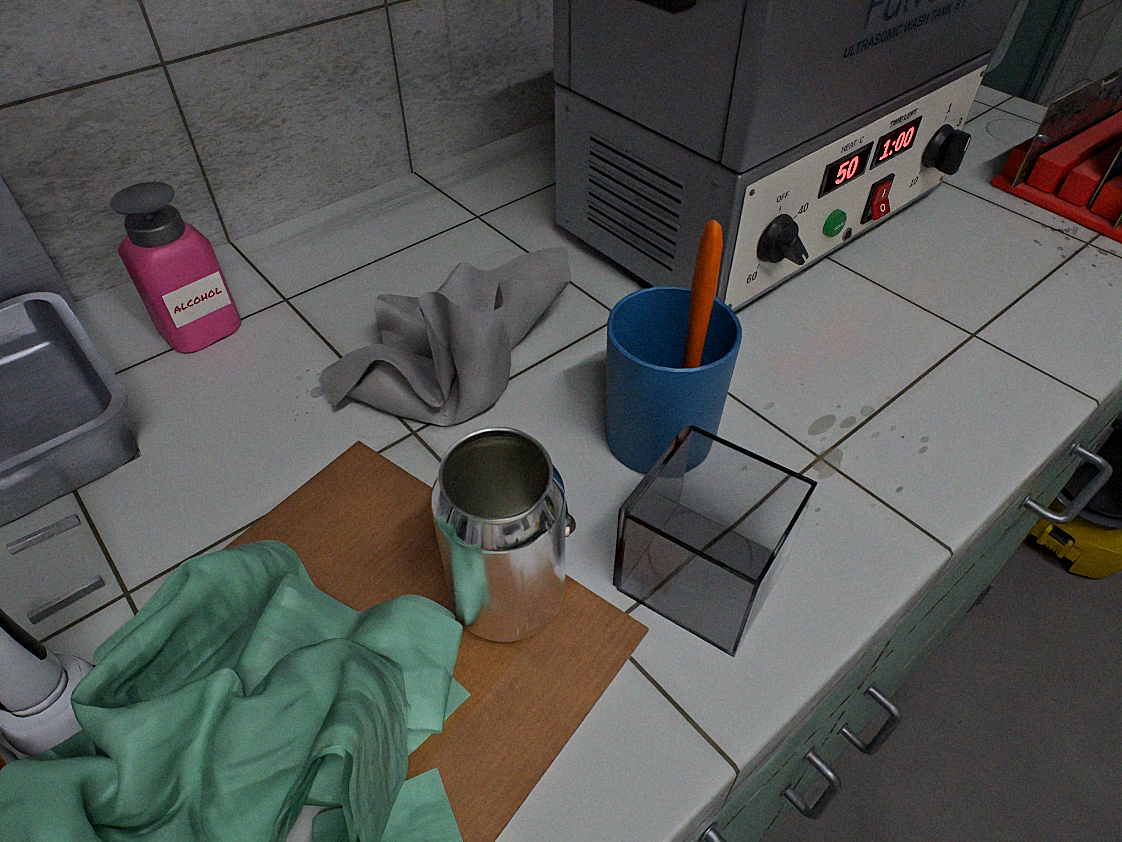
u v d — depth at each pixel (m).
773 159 0.524
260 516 0.490
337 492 0.497
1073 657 1.311
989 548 0.762
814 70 0.492
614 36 0.532
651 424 0.472
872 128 0.583
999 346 0.601
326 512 0.486
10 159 0.562
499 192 0.765
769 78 0.465
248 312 0.634
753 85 0.463
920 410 0.552
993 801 1.152
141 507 0.495
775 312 0.631
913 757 1.197
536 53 0.816
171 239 0.545
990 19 0.613
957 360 0.589
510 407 0.556
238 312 0.634
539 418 0.549
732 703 0.404
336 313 0.633
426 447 0.530
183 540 0.477
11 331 0.570
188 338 0.586
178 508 0.494
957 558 0.506
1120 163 0.699
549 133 0.853
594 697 0.402
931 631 0.894
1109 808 1.144
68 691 0.384
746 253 0.564
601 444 0.531
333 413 0.553
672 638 0.430
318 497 0.494
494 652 0.419
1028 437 0.534
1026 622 1.356
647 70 0.524
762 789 0.610
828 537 0.477
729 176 0.512
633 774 0.379
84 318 0.630
